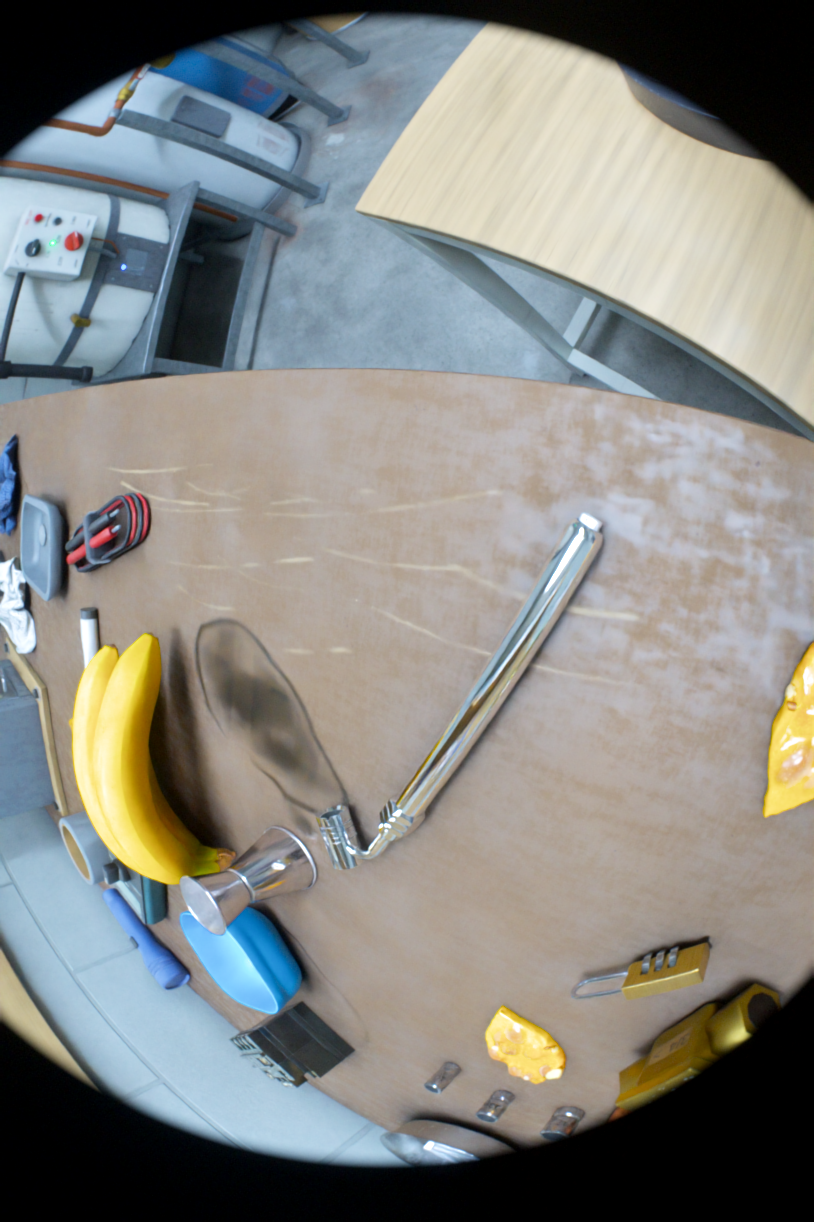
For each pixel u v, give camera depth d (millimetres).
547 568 180
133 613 388
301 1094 366
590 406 177
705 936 158
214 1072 370
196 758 357
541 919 208
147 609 372
